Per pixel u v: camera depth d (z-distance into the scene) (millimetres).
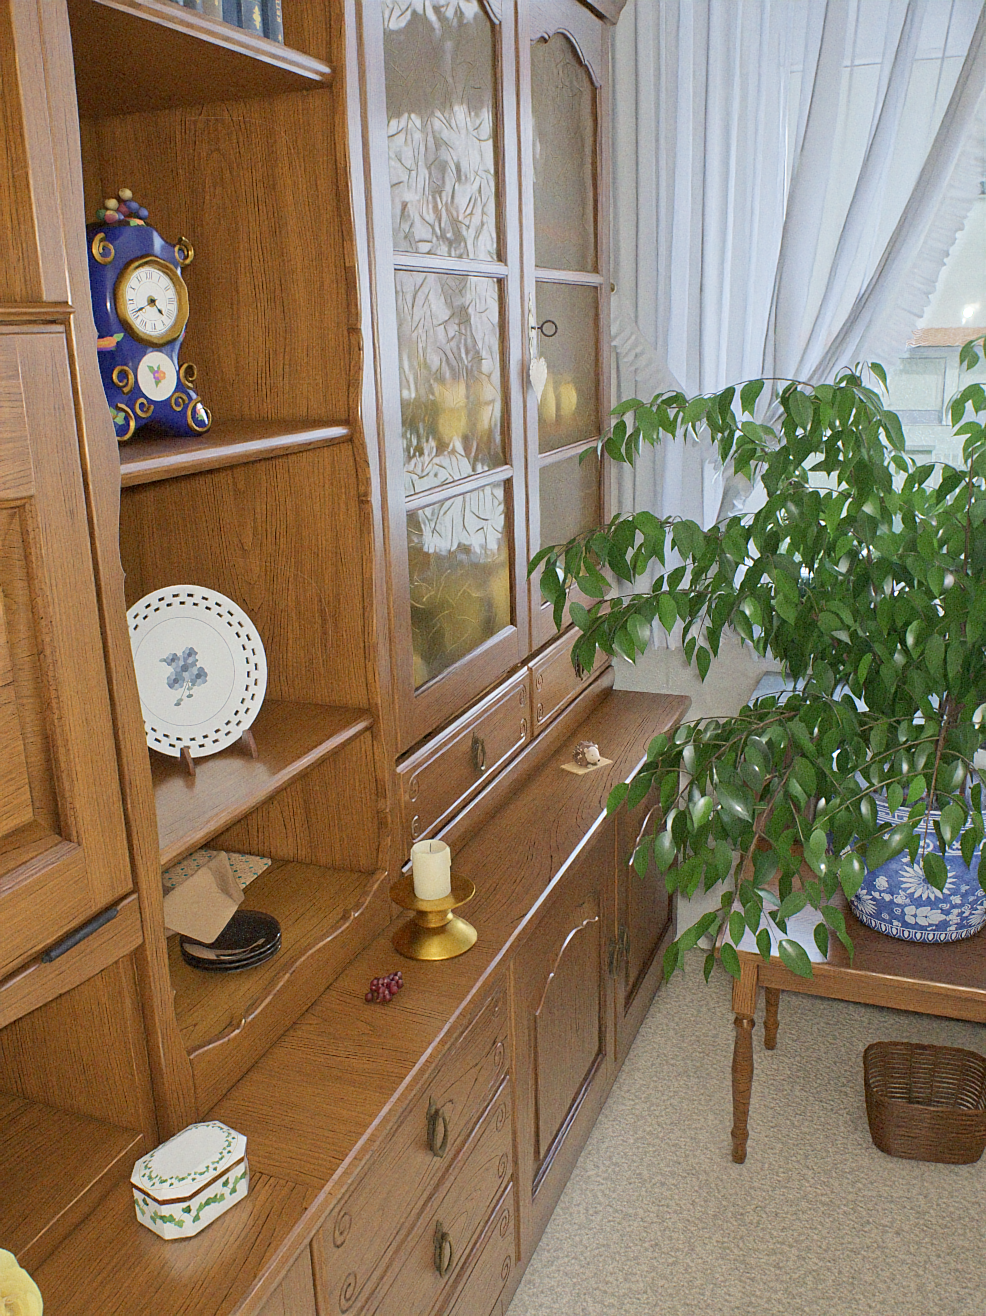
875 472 1613
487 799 1945
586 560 1701
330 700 1606
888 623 1833
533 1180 1844
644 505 2627
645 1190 2091
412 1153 1357
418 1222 1397
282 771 1370
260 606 1609
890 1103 2105
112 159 1513
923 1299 1826
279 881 1643
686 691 2749
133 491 1639
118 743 1069
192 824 1225
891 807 1641
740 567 2554
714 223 2376
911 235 2230
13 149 909
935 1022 2562
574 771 2171
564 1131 1977
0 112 916
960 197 2214
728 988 2728
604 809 2003
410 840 1674
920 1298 1828
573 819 1967
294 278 1460
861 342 2325
